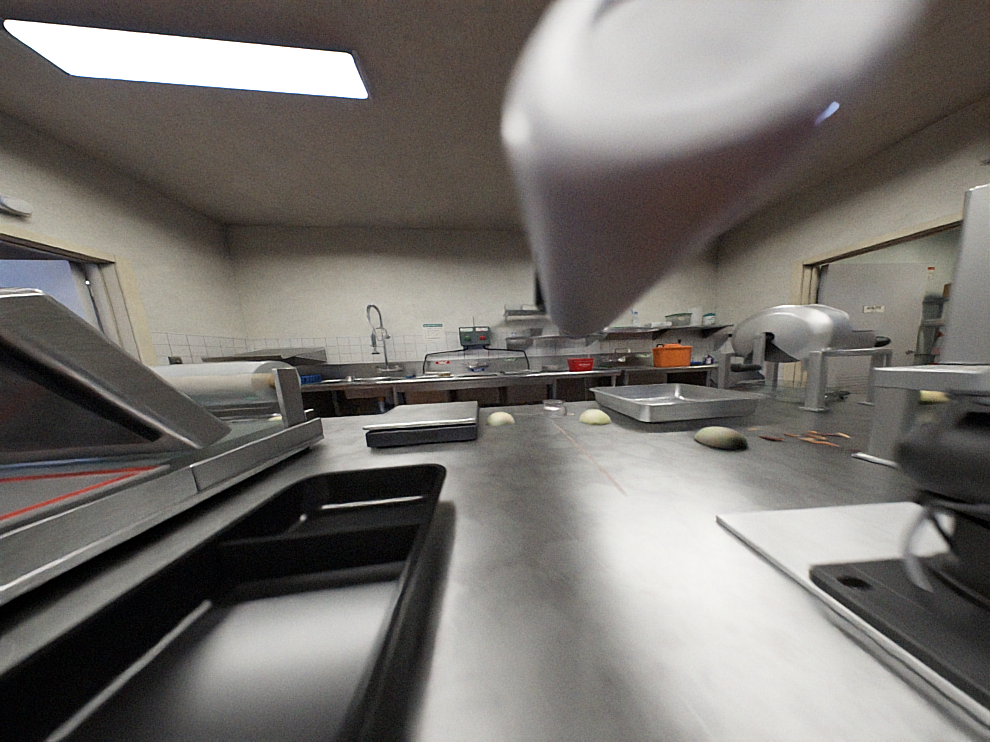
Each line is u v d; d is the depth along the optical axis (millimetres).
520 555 181
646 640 125
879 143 1522
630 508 230
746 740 92
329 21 882
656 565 168
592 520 216
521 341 2558
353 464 354
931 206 1425
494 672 114
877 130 1428
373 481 259
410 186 1735
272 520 206
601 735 94
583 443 401
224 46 909
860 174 1673
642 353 2686
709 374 2163
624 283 62
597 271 56
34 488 220
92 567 186
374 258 2289
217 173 1551
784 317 595
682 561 170
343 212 2005
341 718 101
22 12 830
